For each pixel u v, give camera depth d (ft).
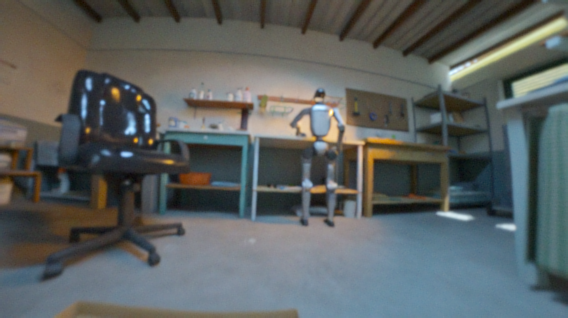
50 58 4.869
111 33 6.354
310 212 5.422
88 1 5.578
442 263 2.203
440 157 5.861
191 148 6.271
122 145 2.970
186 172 2.912
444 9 5.348
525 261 1.541
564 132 1.426
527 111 1.852
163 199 4.621
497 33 6.005
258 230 3.895
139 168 2.104
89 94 2.479
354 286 1.861
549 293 1.523
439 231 3.680
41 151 4.845
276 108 7.022
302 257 2.637
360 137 7.412
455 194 6.026
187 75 6.661
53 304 1.191
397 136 7.687
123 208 2.452
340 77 7.536
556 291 1.560
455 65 8.322
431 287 1.691
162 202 4.610
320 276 2.099
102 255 2.079
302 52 7.397
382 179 7.395
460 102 7.115
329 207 4.473
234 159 6.641
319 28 7.552
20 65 4.218
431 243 3.001
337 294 1.729
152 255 2.055
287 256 2.662
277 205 6.710
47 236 2.322
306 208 4.495
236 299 1.619
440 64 8.575
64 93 5.462
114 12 6.263
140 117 3.390
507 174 4.604
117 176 2.453
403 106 7.787
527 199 1.583
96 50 6.168
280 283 1.940
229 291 1.739
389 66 7.987
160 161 2.383
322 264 2.415
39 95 4.680
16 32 4.134
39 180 4.198
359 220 4.980
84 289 1.398
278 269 2.261
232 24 7.091
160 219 4.158
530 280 1.649
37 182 4.161
